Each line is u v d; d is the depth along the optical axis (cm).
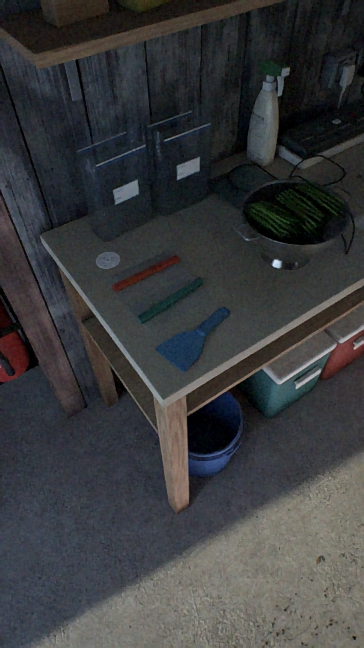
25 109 91.8
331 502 154.5
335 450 166.4
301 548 145.6
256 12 108.5
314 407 178.1
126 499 156.9
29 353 147.5
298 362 153.3
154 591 138.9
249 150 129.5
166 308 95.2
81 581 141.3
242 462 164.3
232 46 110.7
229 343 88.7
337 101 147.6
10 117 91.1
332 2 120.2
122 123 106.6
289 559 143.6
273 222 91.3
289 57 123.7
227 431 169.7
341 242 107.4
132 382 121.1
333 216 100.8
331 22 124.4
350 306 136.7
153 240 109.9
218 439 169.8
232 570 142.0
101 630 133.1
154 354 87.5
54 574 142.8
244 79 119.3
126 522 152.0
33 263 118.1
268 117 118.5
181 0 83.0
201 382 85.6
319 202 94.1
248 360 124.8
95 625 134.0
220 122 124.1
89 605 137.2
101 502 156.5
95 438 171.9
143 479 161.2
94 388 175.1
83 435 172.9
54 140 99.5
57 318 137.0
